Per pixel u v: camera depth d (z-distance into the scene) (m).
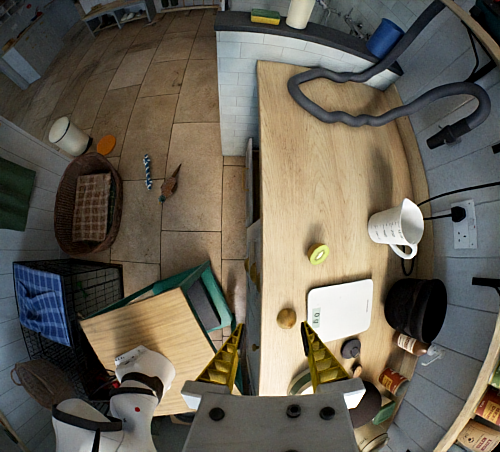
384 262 0.492
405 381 0.358
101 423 0.140
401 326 0.368
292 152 0.506
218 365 0.107
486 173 0.233
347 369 0.440
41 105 1.347
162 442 0.689
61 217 1.121
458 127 0.266
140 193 1.341
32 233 0.811
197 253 1.326
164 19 1.650
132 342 0.460
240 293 1.315
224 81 0.668
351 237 0.491
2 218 0.505
